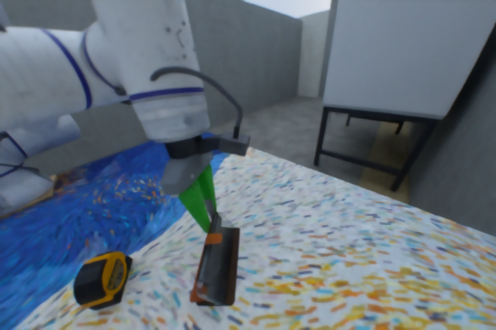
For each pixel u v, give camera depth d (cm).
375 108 113.6
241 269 26.9
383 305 20.9
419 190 112.1
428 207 89.5
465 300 19.8
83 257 30.2
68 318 21.7
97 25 15.3
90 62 17.0
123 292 24.7
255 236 32.2
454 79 80.6
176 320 21.4
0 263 29.1
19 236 35.1
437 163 100.1
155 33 14.6
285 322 20.5
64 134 52.5
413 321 19.0
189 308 22.6
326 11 394.4
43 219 39.8
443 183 83.5
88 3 148.5
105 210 41.5
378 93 107.8
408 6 79.8
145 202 43.3
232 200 41.6
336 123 288.4
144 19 13.8
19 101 13.2
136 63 15.0
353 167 167.4
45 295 24.3
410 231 29.9
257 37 335.6
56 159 168.1
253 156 61.2
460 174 71.2
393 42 90.9
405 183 139.1
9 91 12.4
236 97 346.7
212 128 317.0
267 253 29.0
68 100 16.8
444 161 91.7
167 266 28.1
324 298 22.4
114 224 37.2
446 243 27.0
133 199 44.7
